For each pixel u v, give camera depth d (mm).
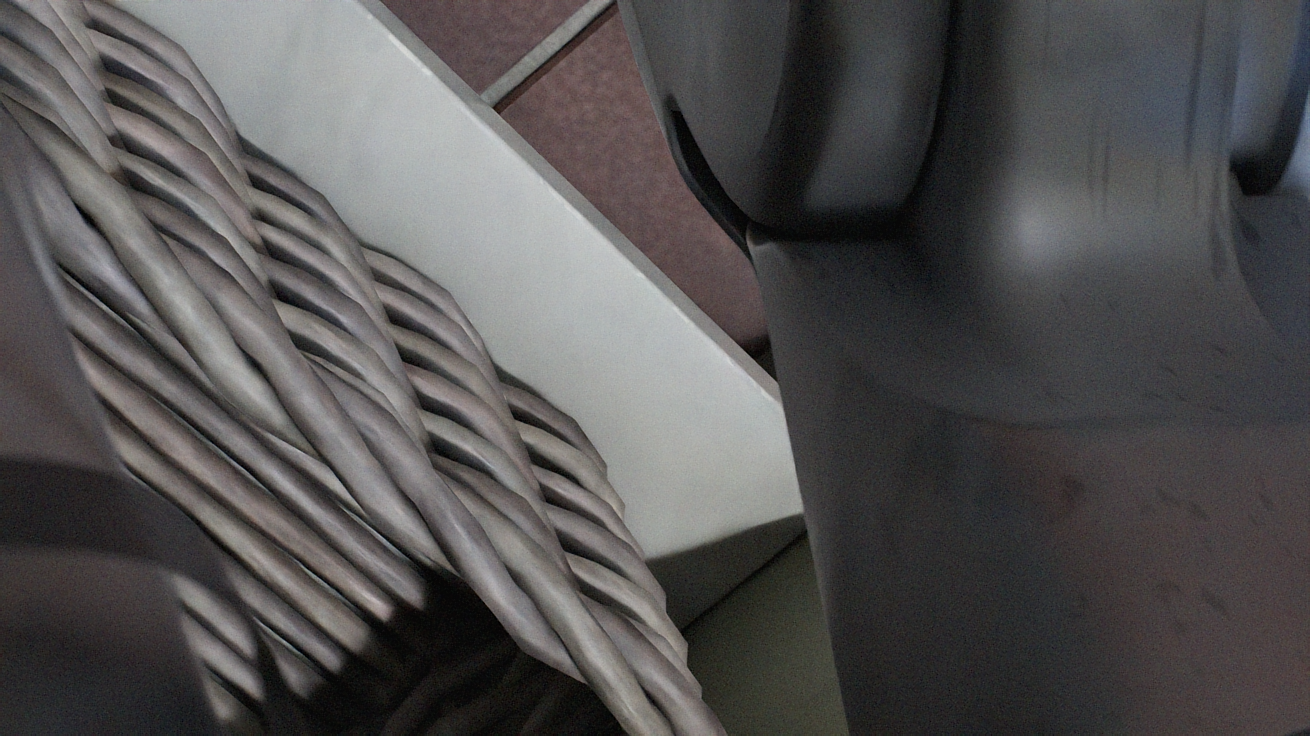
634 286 780
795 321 418
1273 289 409
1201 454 338
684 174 495
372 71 737
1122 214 405
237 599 85
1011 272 401
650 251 876
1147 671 305
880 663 377
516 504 686
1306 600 309
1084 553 327
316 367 644
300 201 729
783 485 820
